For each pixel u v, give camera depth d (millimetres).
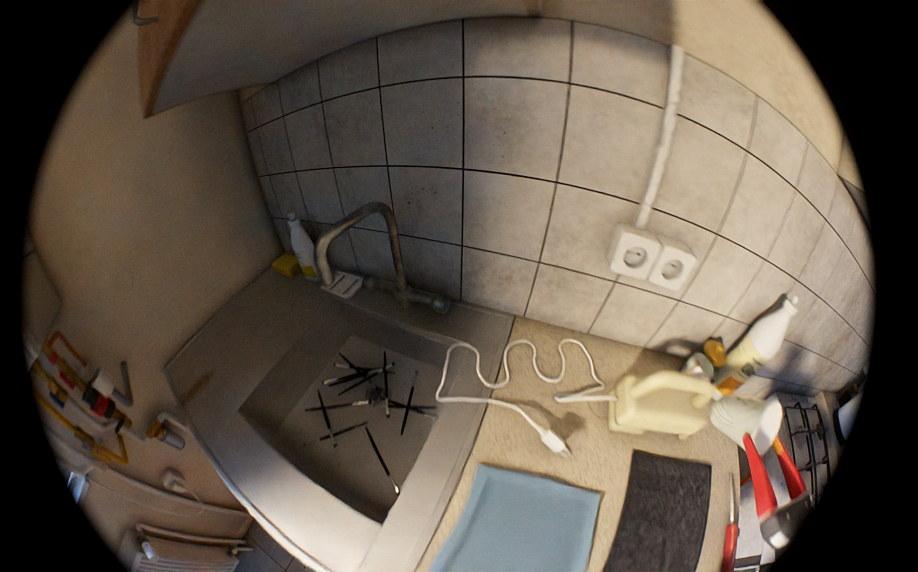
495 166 339
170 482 267
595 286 395
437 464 299
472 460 300
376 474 388
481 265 472
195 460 415
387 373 560
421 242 494
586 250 363
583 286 407
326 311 553
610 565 136
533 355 436
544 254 402
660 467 232
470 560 182
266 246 683
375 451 421
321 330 548
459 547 198
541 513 226
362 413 493
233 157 467
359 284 615
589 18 144
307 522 209
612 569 130
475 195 384
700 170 197
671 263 278
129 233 236
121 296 234
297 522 205
